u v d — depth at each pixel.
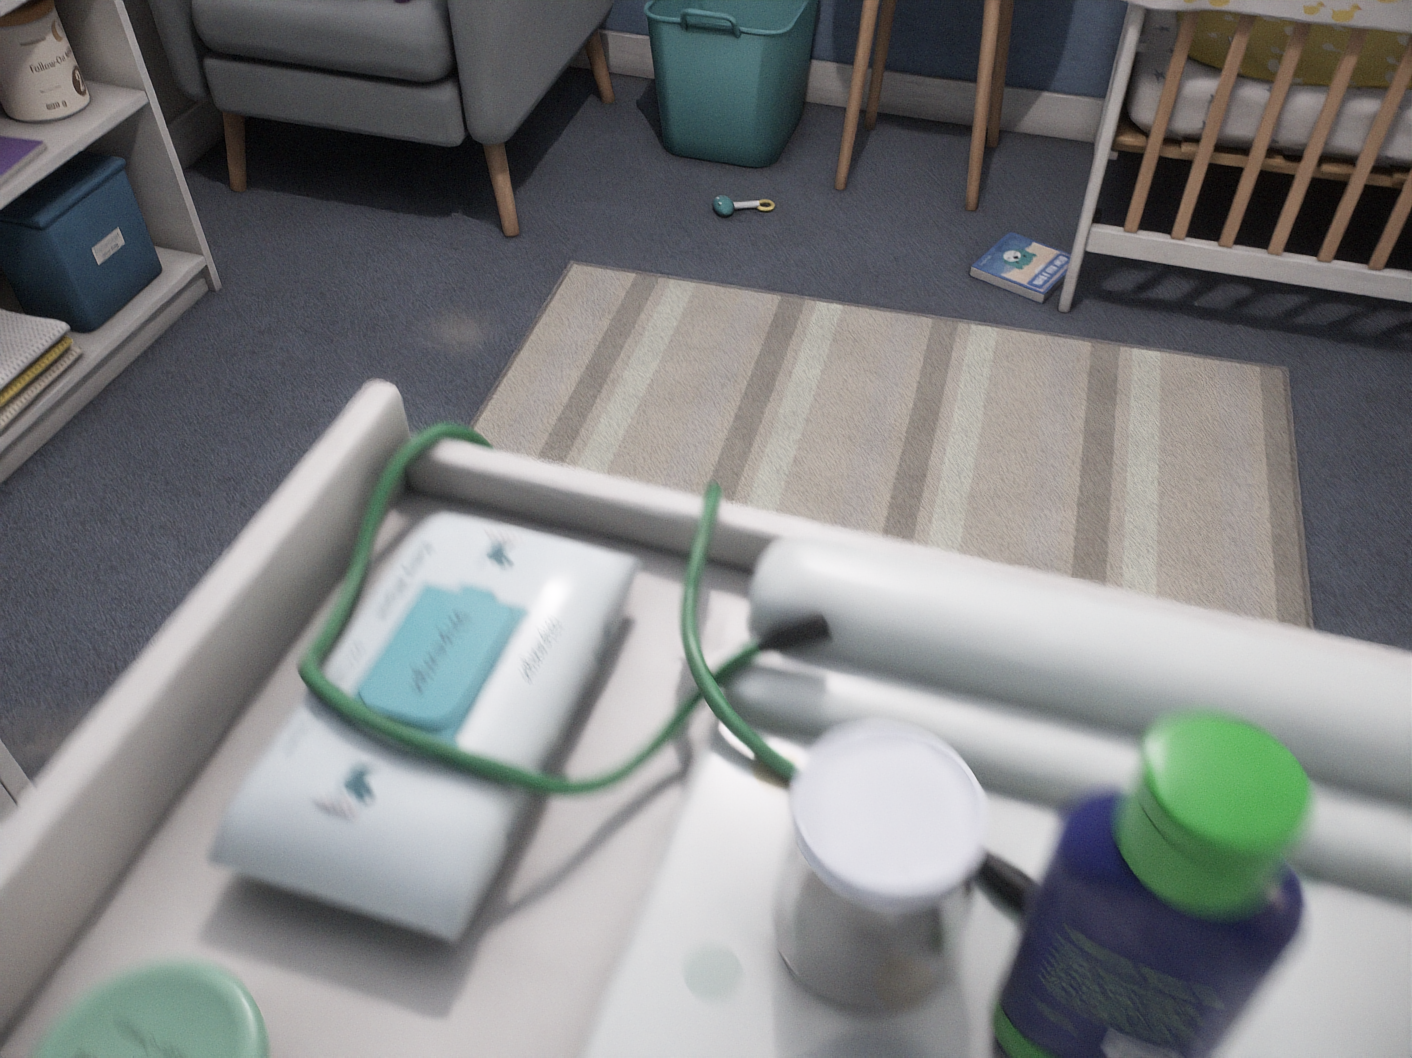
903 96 2.736
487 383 2.102
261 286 2.302
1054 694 0.497
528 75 2.263
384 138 2.695
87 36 1.974
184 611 0.515
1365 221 2.455
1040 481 1.923
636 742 0.540
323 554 0.584
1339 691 0.477
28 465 1.955
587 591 0.544
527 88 2.270
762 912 0.461
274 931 0.479
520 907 0.486
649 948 0.451
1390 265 2.347
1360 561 1.811
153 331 2.172
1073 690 0.493
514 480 0.619
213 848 0.473
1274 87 1.881
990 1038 0.428
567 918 0.483
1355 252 2.378
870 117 2.703
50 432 1.995
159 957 0.472
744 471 1.939
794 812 0.392
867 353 2.152
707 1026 0.431
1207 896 0.306
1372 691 0.476
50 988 0.464
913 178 2.579
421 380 2.107
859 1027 0.431
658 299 2.265
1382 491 1.915
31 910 0.447
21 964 0.448
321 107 2.264
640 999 0.437
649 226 2.450
